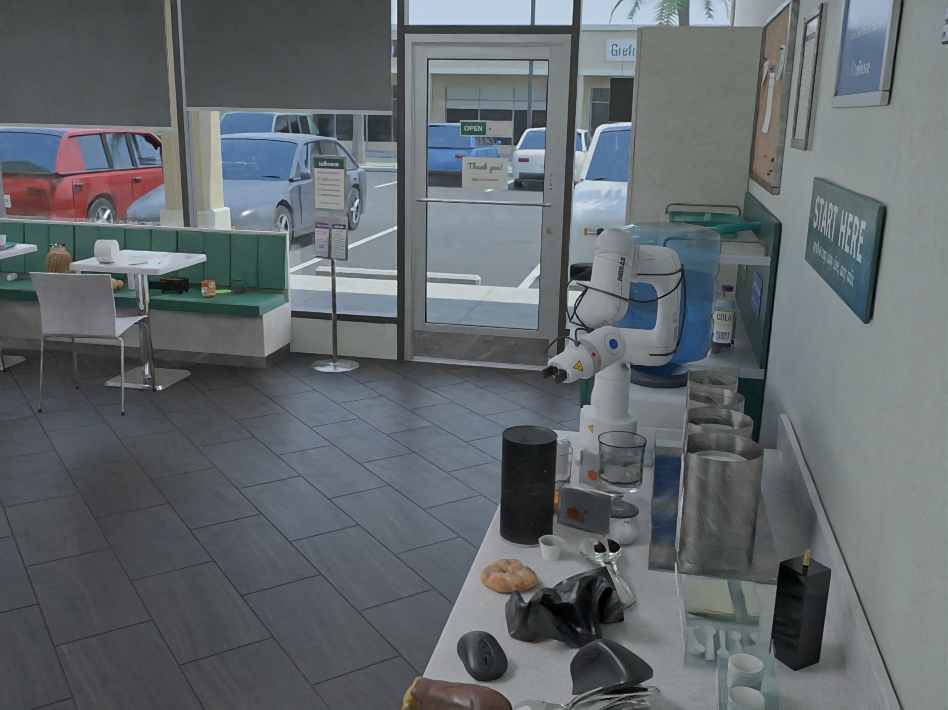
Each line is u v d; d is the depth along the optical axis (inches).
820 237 71.92
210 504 155.63
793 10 99.34
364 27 227.50
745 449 64.84
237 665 110.90
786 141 101.58
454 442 187.18
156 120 245.05
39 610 122.06
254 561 136.40
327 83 232.84
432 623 120.85
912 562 43.19
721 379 81.47
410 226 238.48
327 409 206.12
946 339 40.61
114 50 242.74
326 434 190.27
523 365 242.90
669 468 80.03
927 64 46.97
